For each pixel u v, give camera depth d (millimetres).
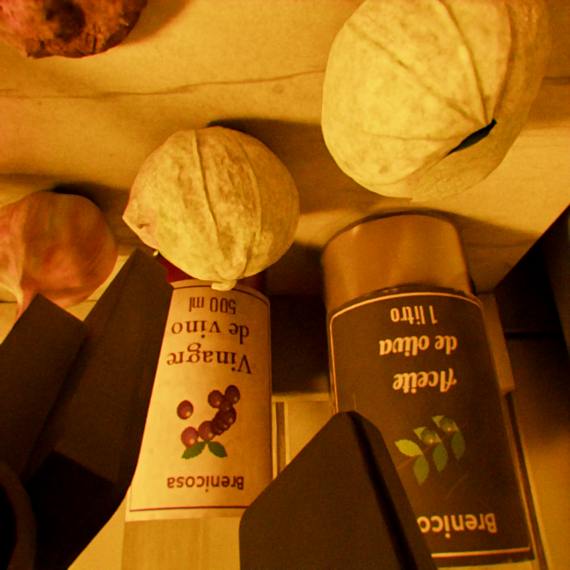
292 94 169
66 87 163
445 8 106
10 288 199
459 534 169
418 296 207
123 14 127
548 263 298
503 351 299
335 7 142
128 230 240
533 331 330
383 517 63
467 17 104
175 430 194
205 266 164
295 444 294
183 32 147
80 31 132
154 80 162
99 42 136
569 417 305
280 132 185
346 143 127
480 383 197
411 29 108
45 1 120
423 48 107
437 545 168
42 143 186
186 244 159
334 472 75
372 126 118
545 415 305
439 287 210
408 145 117
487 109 110
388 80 112
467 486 176
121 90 166
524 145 196
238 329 217
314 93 169
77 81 161
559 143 195
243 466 195
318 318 305
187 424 194
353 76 118
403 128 115
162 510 182
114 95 167
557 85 169
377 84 114
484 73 106
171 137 165
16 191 211
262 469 202
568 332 279
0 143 185
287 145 191
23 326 51
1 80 160
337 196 221
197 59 156
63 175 203
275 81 164
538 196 226
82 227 197
